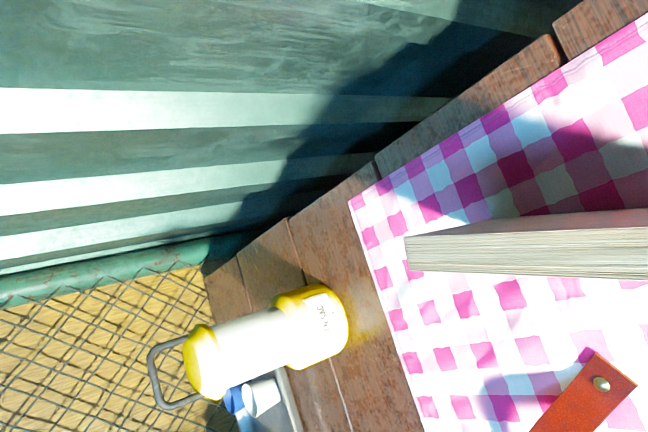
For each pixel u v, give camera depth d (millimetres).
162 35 342
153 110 415
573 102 281
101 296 882
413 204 408
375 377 495
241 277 756
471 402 387
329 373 573
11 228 617
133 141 430
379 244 454
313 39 415
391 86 575
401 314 443
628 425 285
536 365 331
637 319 271
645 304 266
